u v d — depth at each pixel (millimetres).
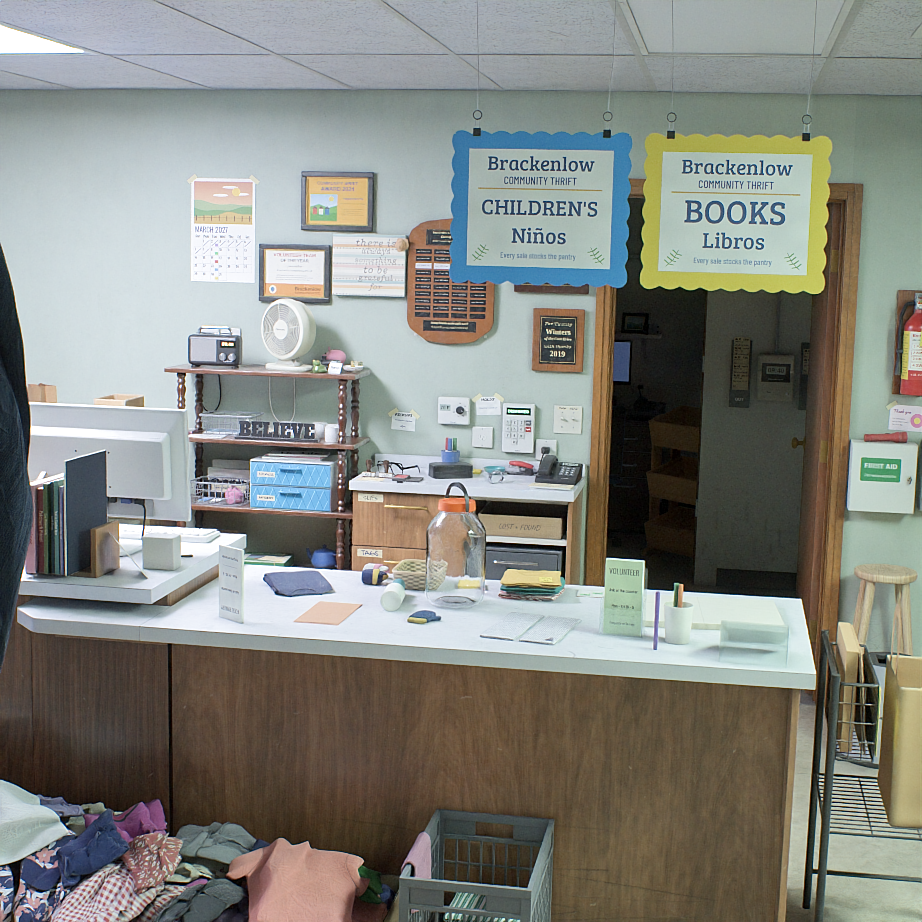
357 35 4525
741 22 4102
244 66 5382
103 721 4044
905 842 4664
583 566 6185
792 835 4707
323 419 6294
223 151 6214
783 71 5108
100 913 3523
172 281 6328
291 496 6055
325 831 3974
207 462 6409
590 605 4094
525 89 5941
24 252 6427
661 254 3684
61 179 6354
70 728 4064
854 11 3806
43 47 4986
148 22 4338
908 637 5709
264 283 6239
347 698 3913
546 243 3729
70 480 3890
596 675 3788
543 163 3704
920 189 5755
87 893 3584
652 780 3800
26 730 4089
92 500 4018
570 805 3846
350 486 5844
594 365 6049
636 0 3798
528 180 3716
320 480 6024
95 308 6404
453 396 6184
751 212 3633
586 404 6093
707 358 8116
